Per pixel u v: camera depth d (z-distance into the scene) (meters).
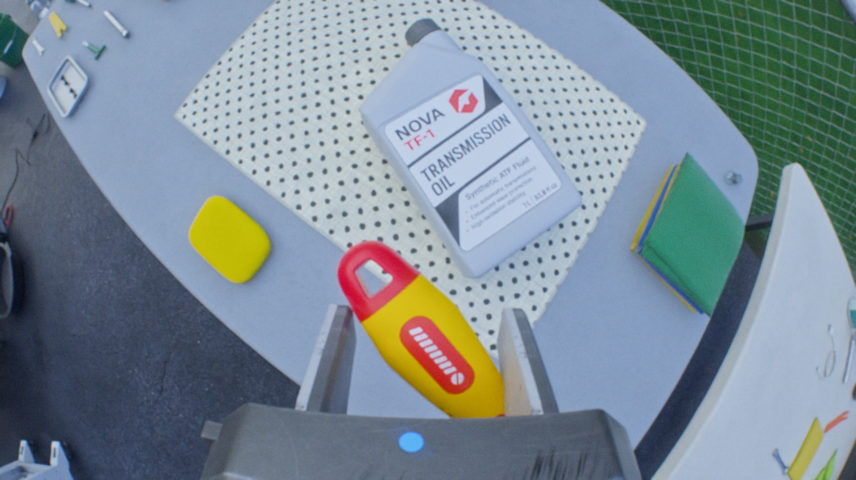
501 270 0.413
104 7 0.426
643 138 0.440
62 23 0.414
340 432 0.082
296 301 0.403
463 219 0.357
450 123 0.365
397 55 0.432
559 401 0.405
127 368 1.066
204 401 1.077
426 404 0.399
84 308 1.072
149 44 0.422
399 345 0.129
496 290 0.411
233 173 0.411
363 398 0.397
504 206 0.360
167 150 0.410
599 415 0.085
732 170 0.446
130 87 0.415
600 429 0.081
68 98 0.404
